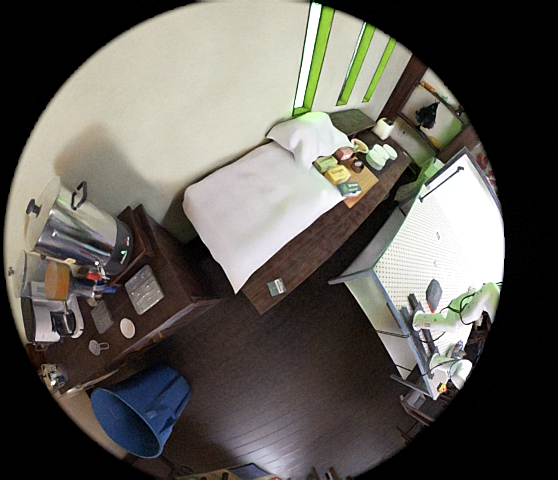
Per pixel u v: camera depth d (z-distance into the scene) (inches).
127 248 19.58
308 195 31.94
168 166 26.58
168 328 34.49
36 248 6.30
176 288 23.42
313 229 33.15
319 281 57.55
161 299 22.92
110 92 8.83
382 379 44.10
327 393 44.93
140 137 17.69
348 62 20.49
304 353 50.62
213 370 48.99
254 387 47.08
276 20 8.92
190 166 30.47
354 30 10.82
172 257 31.28
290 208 30.76
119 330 21.07
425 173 38.66
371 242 51.83
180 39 7.94
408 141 58.25
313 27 11.86
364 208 34.67
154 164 23.90
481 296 7.77
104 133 12.66
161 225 38.93
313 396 44.95
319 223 33.50
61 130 7.24
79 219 10.65
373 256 50.46
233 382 47.66
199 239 58.37
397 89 36.60
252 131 32.19
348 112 39.55
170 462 29.02
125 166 19.67
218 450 35.52
